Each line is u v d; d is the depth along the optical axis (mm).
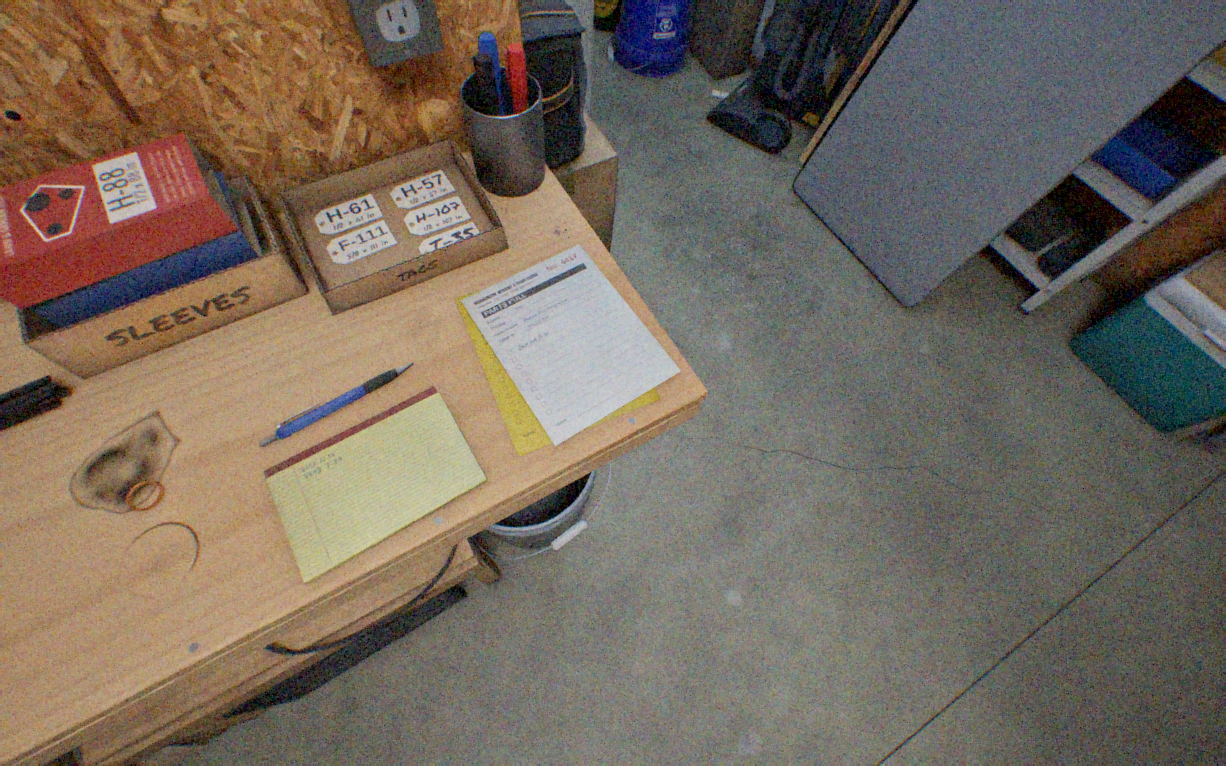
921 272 1582
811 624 1230
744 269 1700
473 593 1220
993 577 1302
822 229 1799
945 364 1578
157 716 740
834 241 1777
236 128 468
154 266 419
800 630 1223
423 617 1134
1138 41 1090
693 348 1554
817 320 1625
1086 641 1247
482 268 532
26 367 456
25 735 341
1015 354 1609
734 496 1359
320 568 390
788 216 1818
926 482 1405
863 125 1597
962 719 1159
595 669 1164
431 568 848
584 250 549
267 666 774
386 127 537
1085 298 1725
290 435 440
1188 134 1354
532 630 1192
